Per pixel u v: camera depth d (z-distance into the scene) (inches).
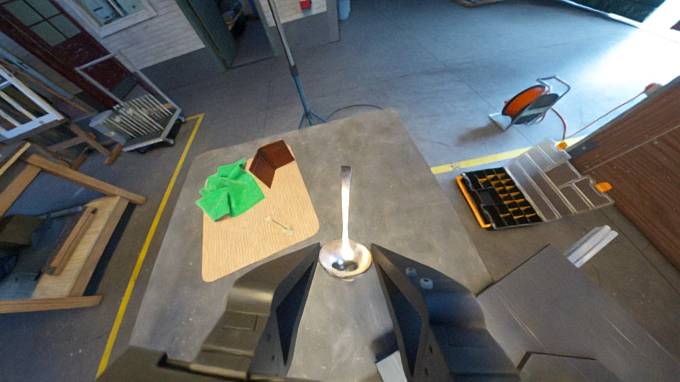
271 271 2.99
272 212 16.63
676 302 27.05
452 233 13.10
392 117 20.96
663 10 76.18
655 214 31.09
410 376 2.66
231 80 108.91
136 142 74.63
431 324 2.11
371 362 10.11
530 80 63.40
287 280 2.90
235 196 17.75
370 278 12.49
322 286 12.74
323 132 21.63
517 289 9.91
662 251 30.80
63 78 102.02
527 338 8.75
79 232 48.77
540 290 9.67
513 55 73.52
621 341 7.91
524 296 9.68
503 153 49.22
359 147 19.30
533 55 71.35
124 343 39.44
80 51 108.22
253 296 2.41
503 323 9.26
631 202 34.19
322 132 21.66
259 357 2.01
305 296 3.91
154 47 99.13
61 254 44.40
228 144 73.61
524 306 9.45
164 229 55.71
